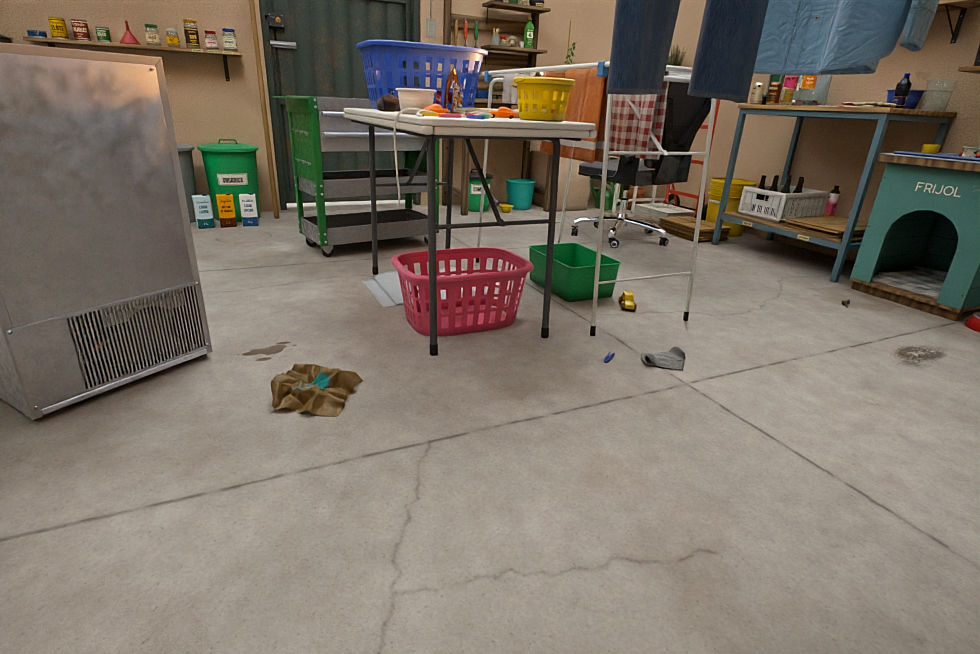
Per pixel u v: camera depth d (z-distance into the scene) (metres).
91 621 0.826
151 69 1.332
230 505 1.074
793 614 0.894
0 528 0.990
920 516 1.132
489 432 1.354
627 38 1.071
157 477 1.141
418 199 4.276
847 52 1.187
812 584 0.953
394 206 4.194
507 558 0.979
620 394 1.566
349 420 1.377
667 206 4.139
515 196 4.229
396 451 1.264
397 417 1.400
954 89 2.645
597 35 4.377
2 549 0.946
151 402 1.414
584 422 1.417
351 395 1.493
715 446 1.340
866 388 1.669
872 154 2.511
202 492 1.105
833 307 2.384
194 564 0.935
